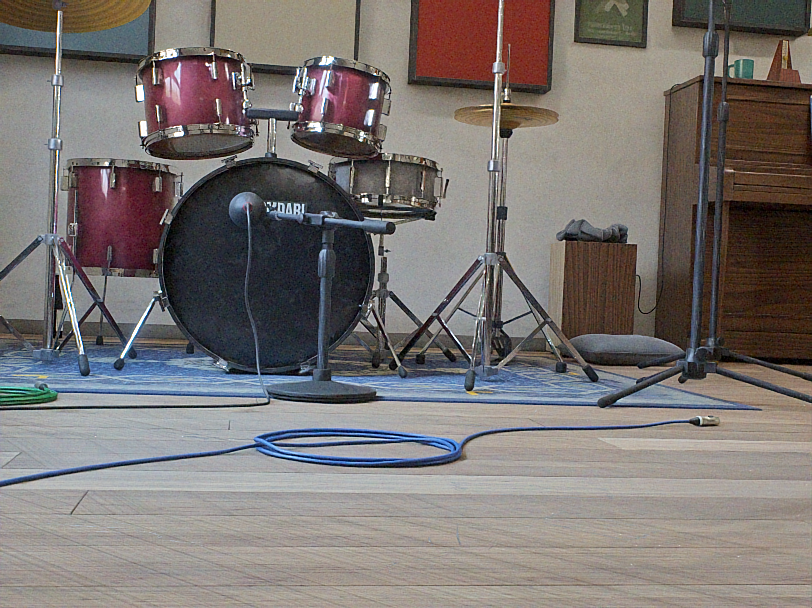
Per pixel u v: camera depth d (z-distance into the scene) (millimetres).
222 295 2781
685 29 4674
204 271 2772
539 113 3365
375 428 1854
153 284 4334
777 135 4350
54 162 2811
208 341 2777
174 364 3006
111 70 4290
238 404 2080
